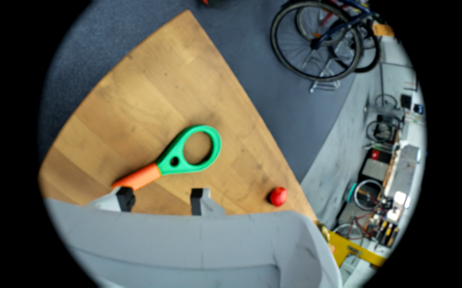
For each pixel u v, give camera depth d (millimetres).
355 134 3340
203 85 233
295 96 1686
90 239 69
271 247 77
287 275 60
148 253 70
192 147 246
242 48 1198
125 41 761
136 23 762
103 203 117
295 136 1840
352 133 3168
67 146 149
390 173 4328
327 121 2260
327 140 2397
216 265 67
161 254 71
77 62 639
